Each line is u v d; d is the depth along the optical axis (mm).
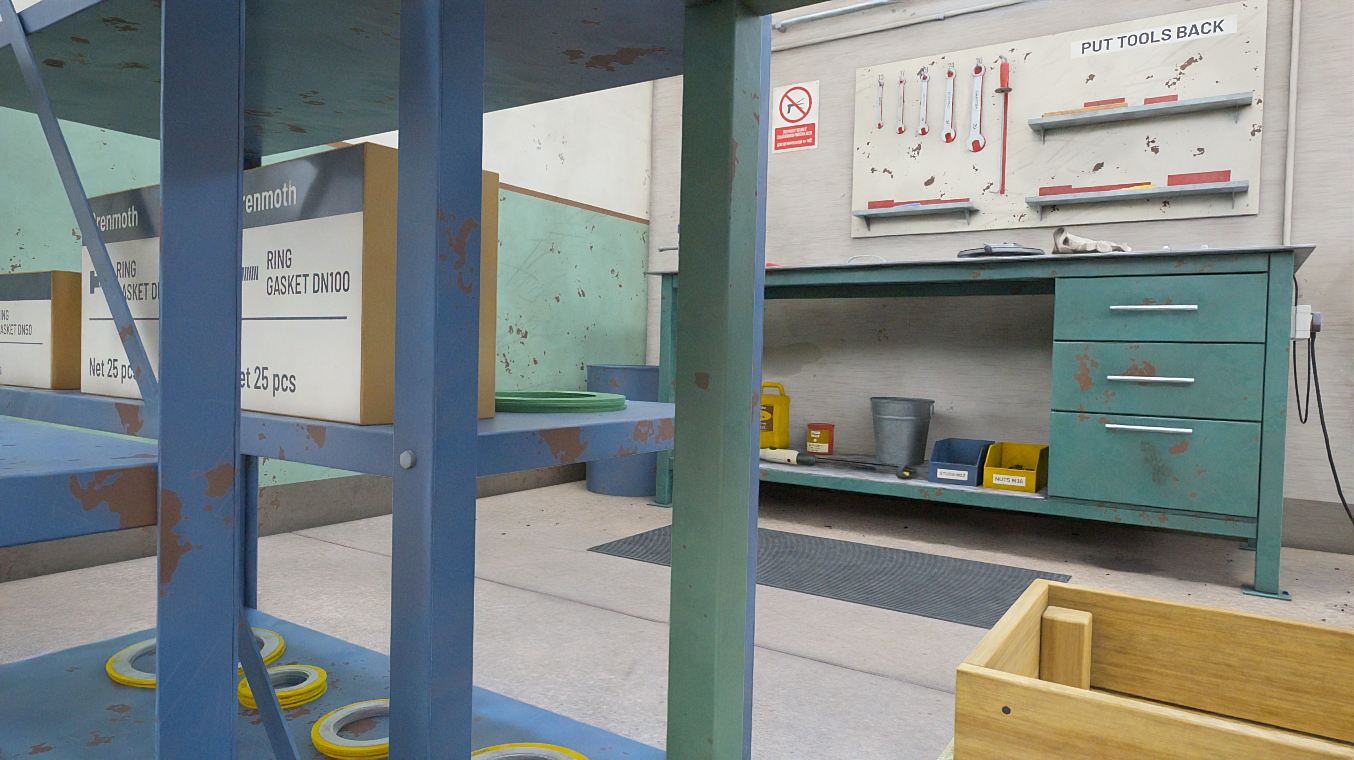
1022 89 3086
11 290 943
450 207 521
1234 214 2730
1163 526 2226
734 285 545
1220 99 2666
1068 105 3001
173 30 382
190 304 392
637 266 3976
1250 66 2702
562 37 827
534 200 3371
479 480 3175
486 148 3144
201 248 396
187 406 393
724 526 545
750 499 871
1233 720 735
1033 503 2406
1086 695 544
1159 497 2223
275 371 655
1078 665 767
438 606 525
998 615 1862
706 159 545
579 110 3583
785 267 2774
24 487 343
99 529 367
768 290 3564
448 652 533
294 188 635
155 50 894
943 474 2623
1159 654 766
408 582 529
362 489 2742
